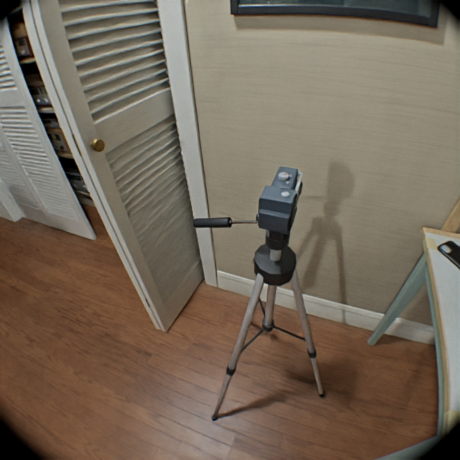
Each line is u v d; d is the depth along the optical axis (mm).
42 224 2038
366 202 870
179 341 1297
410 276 906
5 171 1746
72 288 1559
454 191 732
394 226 887
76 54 567
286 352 1232
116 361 1225
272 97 763
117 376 1171
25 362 1207
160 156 934
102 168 719
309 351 832
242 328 707
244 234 1184
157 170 954
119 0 601
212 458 922
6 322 1378
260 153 896
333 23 590
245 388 1121
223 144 925
